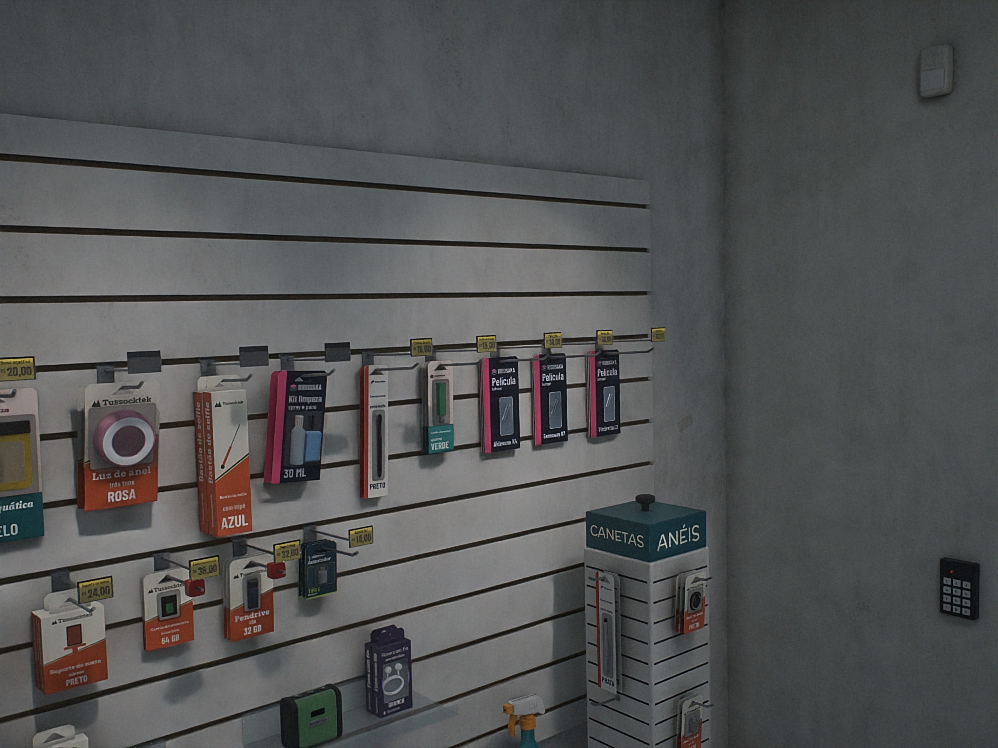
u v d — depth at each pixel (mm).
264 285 1575
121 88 1432
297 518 1632
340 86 1673
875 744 2162
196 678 1526
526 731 1886
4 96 1331
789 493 2295
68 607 1352
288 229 1600
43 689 1331
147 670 1474
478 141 1877
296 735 1537
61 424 1379
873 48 2059
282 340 1600
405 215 1751
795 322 2252
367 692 1696
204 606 1544
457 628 1867
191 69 1500
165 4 1470
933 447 2014
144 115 1456
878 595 2133
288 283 1603
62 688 1340
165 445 1479
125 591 1448
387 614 1775
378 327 1722
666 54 2227
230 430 1466
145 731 1476
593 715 1933
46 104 1366
